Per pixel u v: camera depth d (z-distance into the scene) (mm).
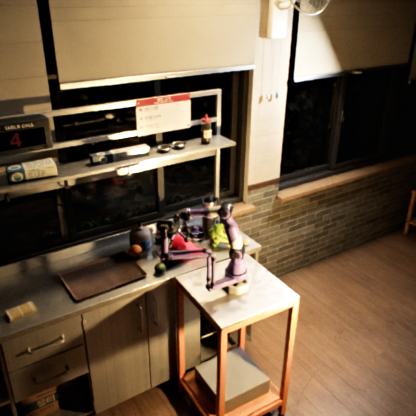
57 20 2227
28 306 2232
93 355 2421
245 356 2803
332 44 3265
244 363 2752
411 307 3642
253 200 3467
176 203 3225
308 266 4140
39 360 2247
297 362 3105
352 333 3366
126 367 2585
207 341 3065
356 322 3474
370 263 4199
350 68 3455
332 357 3150
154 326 2585
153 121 2589
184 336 2751
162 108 2590
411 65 3839
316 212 3940
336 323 3461
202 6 2614
